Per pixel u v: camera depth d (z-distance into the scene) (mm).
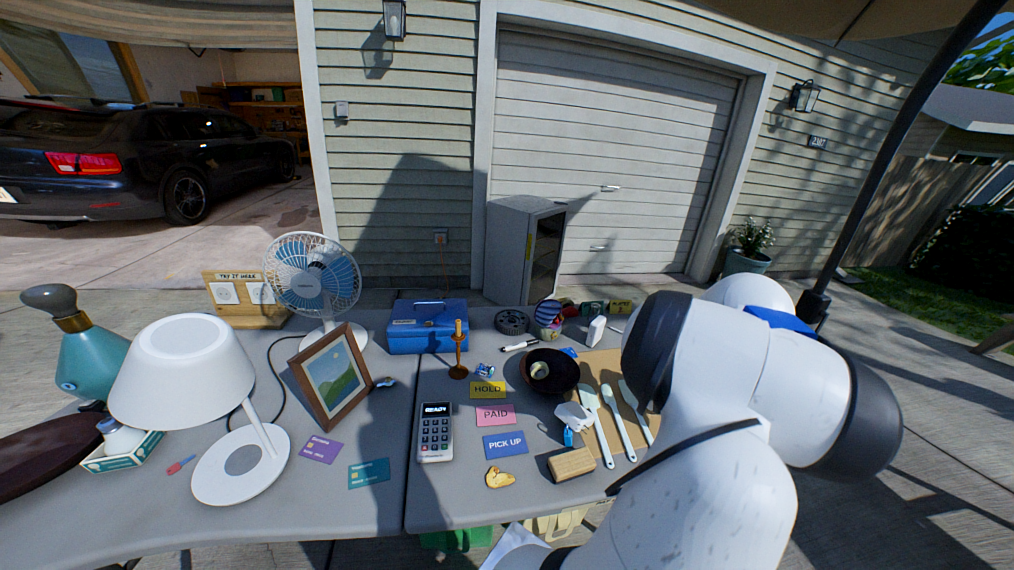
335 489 552
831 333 2490
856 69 2473
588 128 2559
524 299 2336
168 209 3207
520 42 2182
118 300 2047
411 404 768
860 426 166
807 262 3519
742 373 205
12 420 1213
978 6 644
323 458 604
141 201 2873
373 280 2600
